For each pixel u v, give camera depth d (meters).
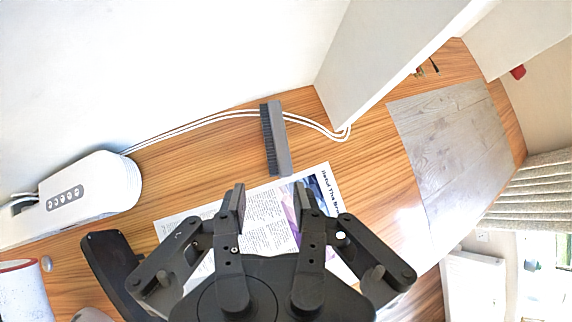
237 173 0.288
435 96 0.361
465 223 0.310
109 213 0.215
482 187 0.333
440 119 0.350
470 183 0.330
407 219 0.300
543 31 0.177
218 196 0.279
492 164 0.352
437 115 0.351
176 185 0.275
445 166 0.329
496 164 0.355
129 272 0.198
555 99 0.253
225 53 0.183
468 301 0.670
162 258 0.076
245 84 0.257
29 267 0.103
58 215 0.177
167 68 0.165
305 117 0.316
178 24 0.123
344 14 0.174
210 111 0.292
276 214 0.282
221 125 0.300
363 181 0.305
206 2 0.115
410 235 0.295
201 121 0.296
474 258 0.668
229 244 0.084
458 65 0.406
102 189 0.197
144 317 0.161
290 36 0.191
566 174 0.230
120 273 0.180
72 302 0.196
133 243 0.248
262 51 0.202
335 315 0.056
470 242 0.757
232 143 0.296
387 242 0.289
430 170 0.322
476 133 0.361
